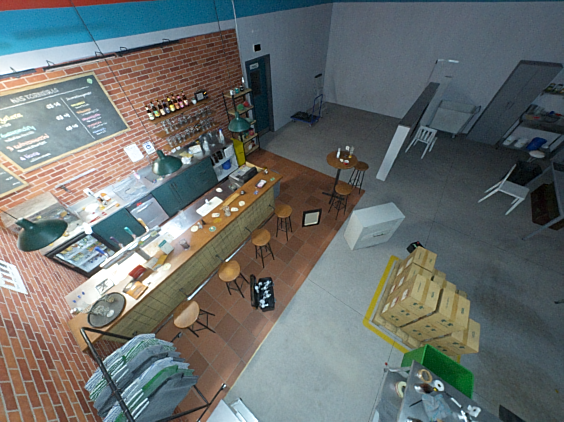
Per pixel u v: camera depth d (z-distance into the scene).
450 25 5.115
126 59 3.016
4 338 1.384
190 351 2.732
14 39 2.221
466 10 4.828
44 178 2.884
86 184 3.303
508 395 2.353
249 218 3.685
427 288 2.166
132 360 1.540
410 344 2.608
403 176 5.003
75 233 3.010
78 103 2.811
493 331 2.776
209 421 1.677
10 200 2.721
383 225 3.239
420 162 5.360
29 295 1.927
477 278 3.266
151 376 1.572
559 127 4.733
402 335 2.659
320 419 2.269
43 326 1.746
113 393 1.309
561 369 2.493
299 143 6.192
